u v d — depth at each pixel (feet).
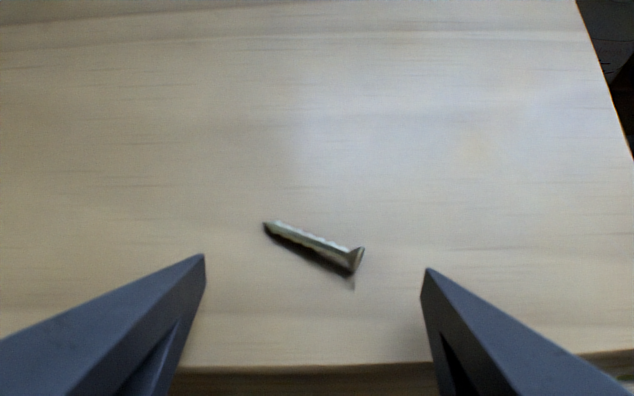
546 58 0.599
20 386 0.235
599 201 0.514
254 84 0.580
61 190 0.521
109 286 0.476
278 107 0.566
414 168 0.531
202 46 0.607
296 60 0.596
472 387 0.361
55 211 0.511
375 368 0.446
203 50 0.604
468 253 0.490
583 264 0.483
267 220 0.506
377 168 0.531
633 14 1.309
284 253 0.491
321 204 0.513
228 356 0.448
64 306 0.467
